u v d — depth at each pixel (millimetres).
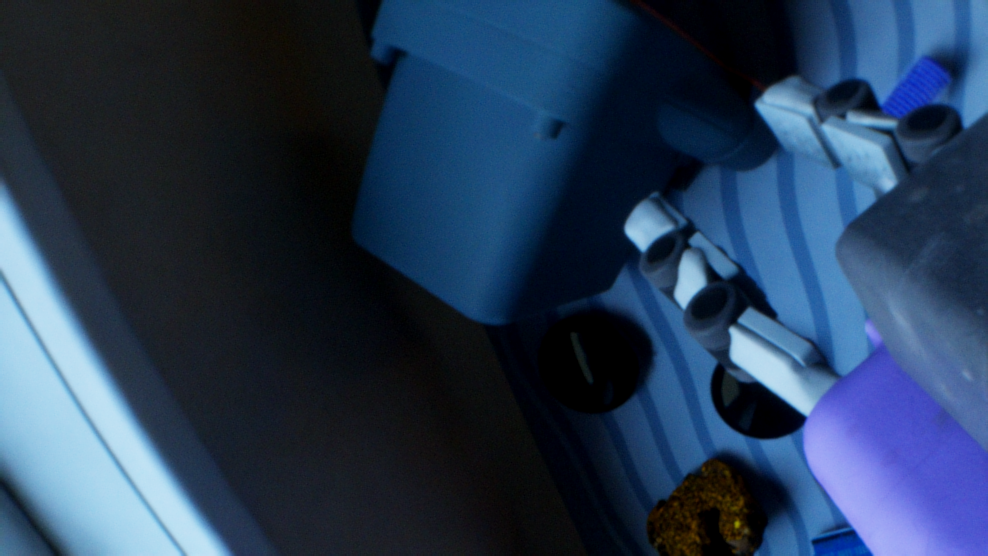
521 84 140
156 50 162
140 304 180
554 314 334
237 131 216
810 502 391
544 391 369
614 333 318
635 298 320
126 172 163
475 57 138
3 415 167
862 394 63
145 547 204
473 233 187
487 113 160
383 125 172
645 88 159
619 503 419
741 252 293
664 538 405
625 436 383
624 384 336
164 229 186
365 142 311
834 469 65
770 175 263
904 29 200
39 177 111
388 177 184
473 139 167
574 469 408
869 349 315
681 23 217
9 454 185
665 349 338
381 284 333
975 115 219
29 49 111
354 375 310
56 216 119
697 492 378
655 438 380
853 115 93
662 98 173
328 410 290
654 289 315
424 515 363
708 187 272
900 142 86
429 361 379
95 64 137
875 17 199
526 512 488
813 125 105
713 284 102
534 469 509
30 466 187
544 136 153
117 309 147
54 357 142
